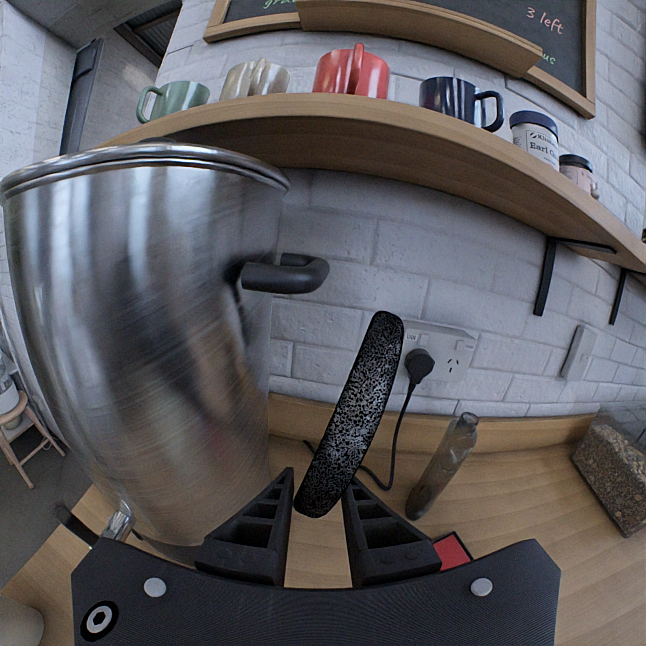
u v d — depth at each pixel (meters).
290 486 0.104
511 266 0.329
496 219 0.307
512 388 0.403
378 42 0.204
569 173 0.177
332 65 0.139
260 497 0.087
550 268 0.308
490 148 0.131
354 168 0.281
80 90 0.395
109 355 0.080
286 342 0.411
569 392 0.396
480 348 0.383
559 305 0.336
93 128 1.203
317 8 0.142
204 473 0.136
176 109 0.173
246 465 0.176
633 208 0.213
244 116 0.140
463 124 0.127
